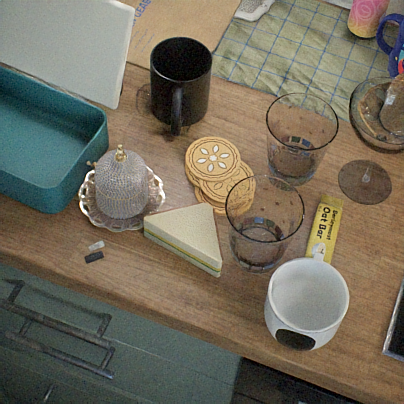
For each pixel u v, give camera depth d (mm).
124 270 964
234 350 948
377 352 936
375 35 1234
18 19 1008
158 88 1049
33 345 1124
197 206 980
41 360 1310
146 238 993
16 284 1062
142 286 954
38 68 1032
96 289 952
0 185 987
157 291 953
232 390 1105
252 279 975
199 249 945
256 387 1007
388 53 1201
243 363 963
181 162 1067
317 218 1015
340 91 1171
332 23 1254
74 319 1108
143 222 991
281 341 900
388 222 1046
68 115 1068
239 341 927
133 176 952
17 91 1077
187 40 1072
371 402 925
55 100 1054
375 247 1021
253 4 1252
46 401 1363
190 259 971
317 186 1068
